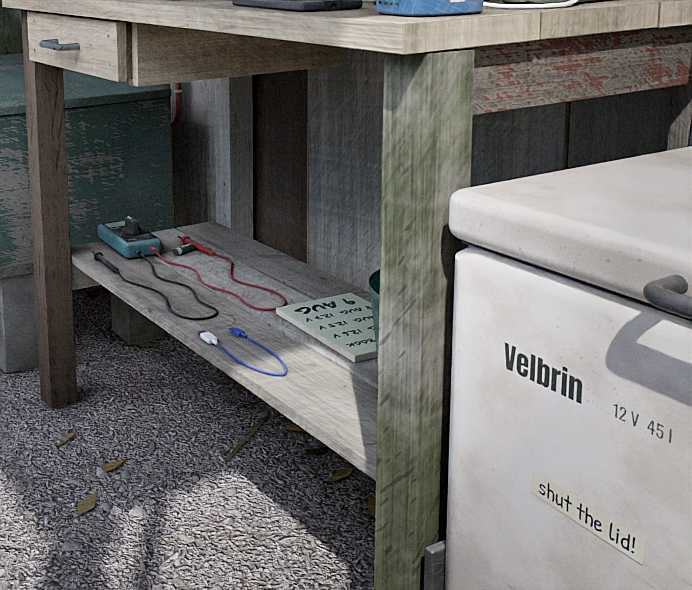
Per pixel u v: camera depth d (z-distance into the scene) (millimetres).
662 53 1060
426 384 953
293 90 1965
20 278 2135
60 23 1659
